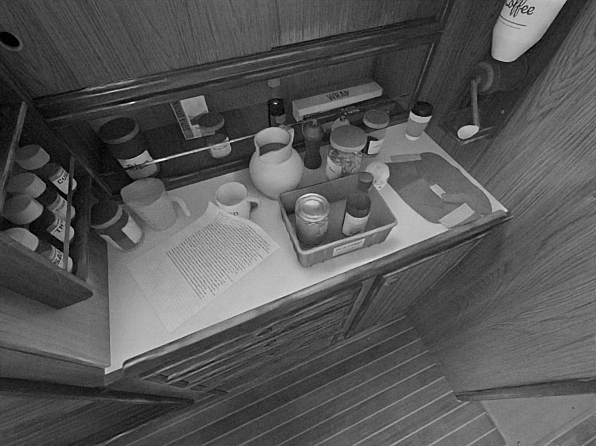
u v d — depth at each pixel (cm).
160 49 52.7
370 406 124.1
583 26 48.2
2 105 43.1
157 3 47.5
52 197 52.9
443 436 117.8
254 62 58.4
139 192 72.3
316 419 121.6
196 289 61.1
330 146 87.3
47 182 49.0
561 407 122.9
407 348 137.5
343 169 70.4
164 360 52.8
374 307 97.3
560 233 62.6
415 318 137.8
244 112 95.7
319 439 117.7
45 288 39.4
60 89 51.5
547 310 71.5
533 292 73.6
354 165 69.8
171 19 49.9
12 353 38.4
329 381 129.7
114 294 60.6
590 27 47.4
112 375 51.8
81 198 53.3
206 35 53.8
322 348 124.0
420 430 119.1
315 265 64.1
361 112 86.3
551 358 75.0
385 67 98.4
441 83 78.9
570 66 51.5
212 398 126.4
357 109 87.2
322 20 60.9
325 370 132.3
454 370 120.7
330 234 68.4
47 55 47.1
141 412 91.6
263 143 68.2
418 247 62.1
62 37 46.2
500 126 66.0
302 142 81.3
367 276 62.1
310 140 72.8
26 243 36.4
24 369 43.1
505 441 116.7
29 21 43.3
